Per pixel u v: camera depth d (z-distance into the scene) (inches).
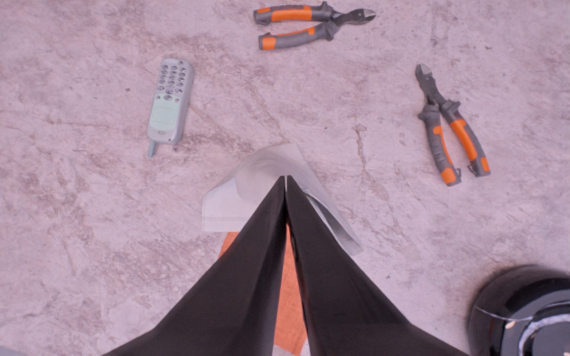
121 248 17.60
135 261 17.50
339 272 2.43
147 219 17.72
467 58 18.00
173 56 18.67
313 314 2.14
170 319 2.15
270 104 18.14
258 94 18.23
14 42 19.13
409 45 18.20
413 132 17.67
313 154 17.75
